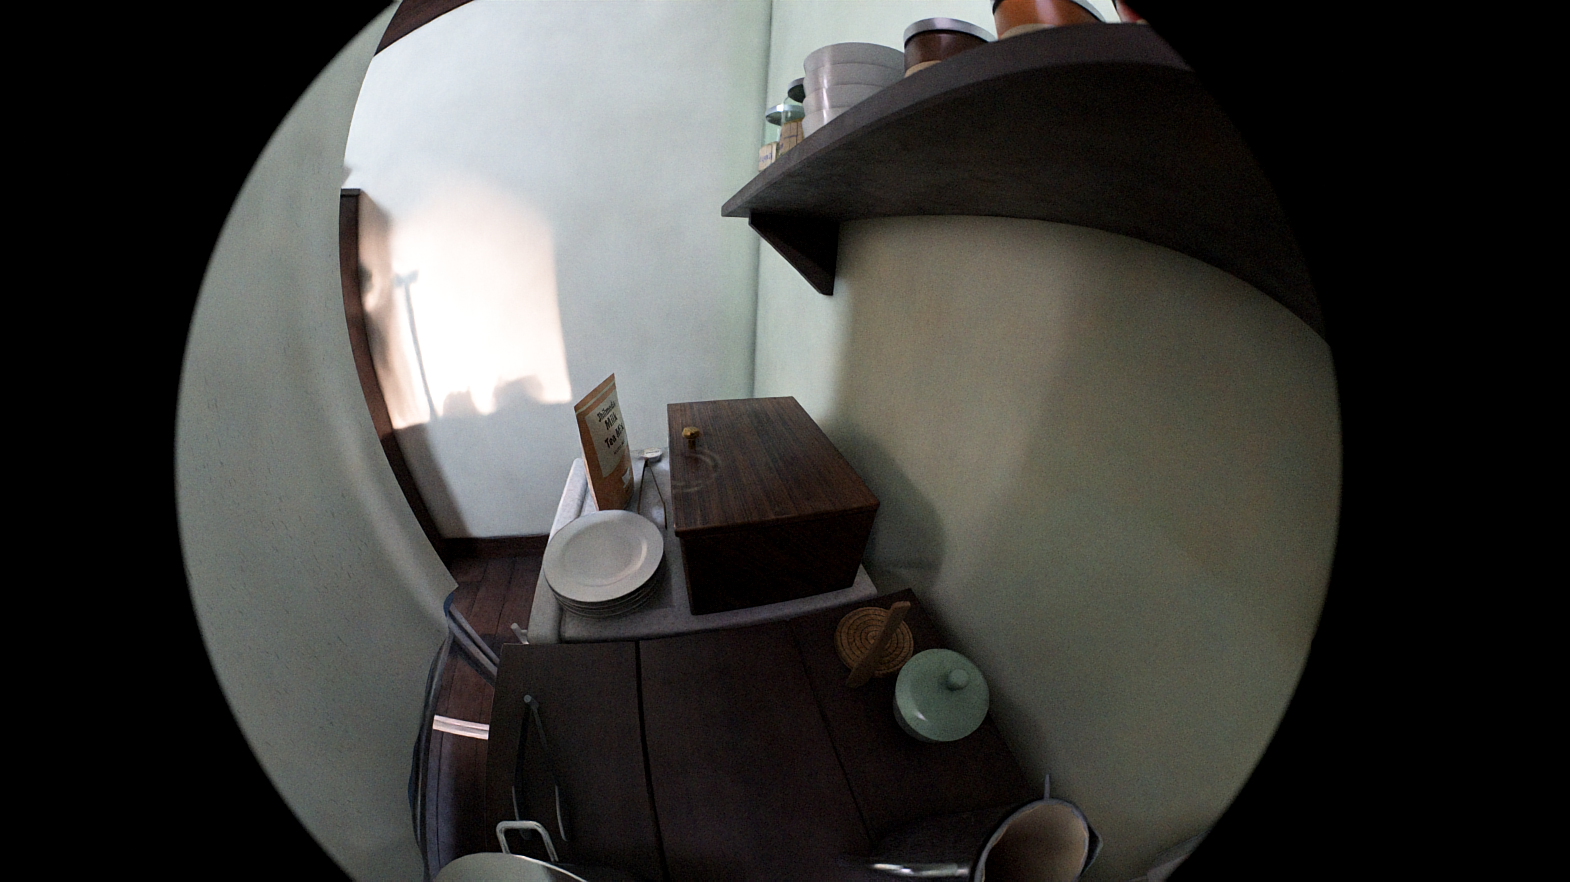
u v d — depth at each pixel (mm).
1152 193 58
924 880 93
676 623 438
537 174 762
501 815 156
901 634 375
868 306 529
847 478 458
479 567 1400
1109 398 186
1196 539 108
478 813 484
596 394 520
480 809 501
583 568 442
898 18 208
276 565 77
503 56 414
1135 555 163
